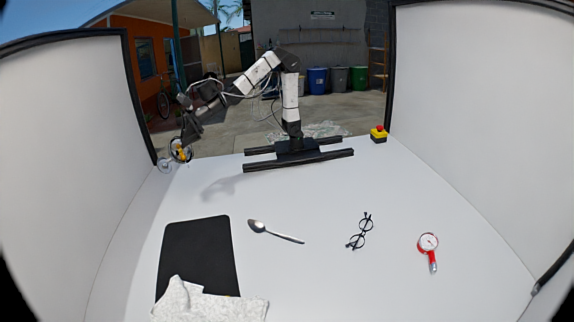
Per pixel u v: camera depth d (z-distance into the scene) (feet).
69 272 0.560
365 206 1.970
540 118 0.709
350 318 0.946
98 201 1.393
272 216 1.957
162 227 1.738
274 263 1.450
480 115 1.485
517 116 0.993
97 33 1.343
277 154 2.831
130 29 9.318
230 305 1.003
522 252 0.703
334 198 2.137
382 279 1.193
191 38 18.710
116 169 1.867
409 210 1.806
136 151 2.418
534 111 0.776
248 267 1.410
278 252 1.554
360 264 1.363
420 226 1.585
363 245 1.534
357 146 3.135
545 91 0.610
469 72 1.539
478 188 1.534
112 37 1.748
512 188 1.046
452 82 1.833
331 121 10.167
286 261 1.466
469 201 1.659
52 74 0.772
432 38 1.979
